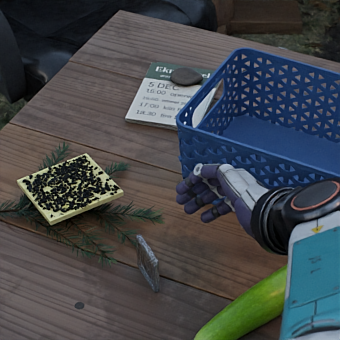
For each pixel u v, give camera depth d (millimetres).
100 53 1395
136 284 1019
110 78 1341
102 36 1434
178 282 1025
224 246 1066
